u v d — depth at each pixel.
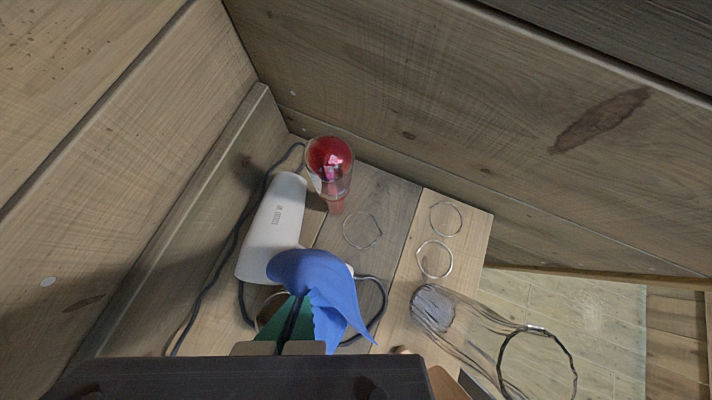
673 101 0.148
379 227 0.383
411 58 0.190
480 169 0.304
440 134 0.267
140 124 0.183
